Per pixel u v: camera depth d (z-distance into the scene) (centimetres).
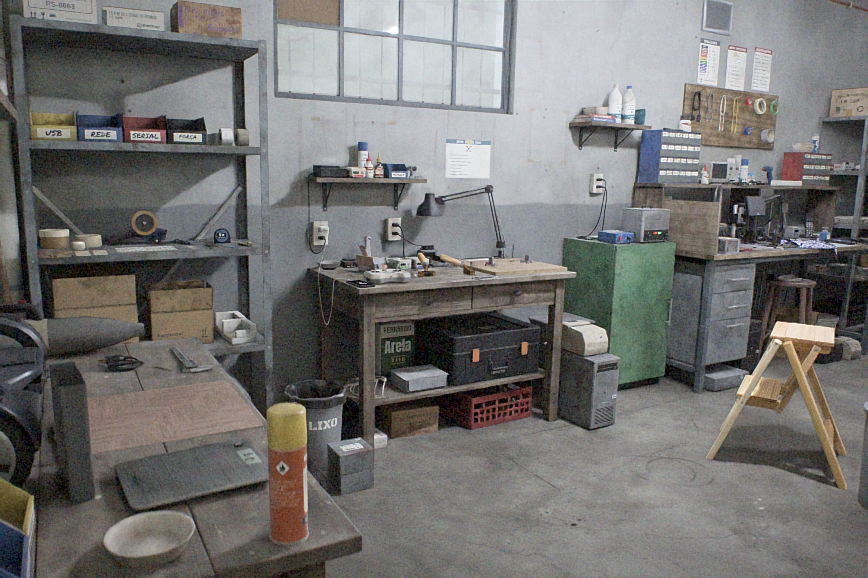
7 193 253.2
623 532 238.6
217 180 301.9
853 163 540.0
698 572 214.5
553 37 380.8
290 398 276.8
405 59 499.0
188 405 134.9
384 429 327.6
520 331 336.2
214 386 147.1
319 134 322.0
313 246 330.1
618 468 291.4
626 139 422.0
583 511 253.4
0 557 78.0
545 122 388.0
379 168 327.1
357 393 309.4
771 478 283.2
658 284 392.3
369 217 342.5
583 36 391.4
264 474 101.5
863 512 254.2
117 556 78.7
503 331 331.4
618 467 292.4
